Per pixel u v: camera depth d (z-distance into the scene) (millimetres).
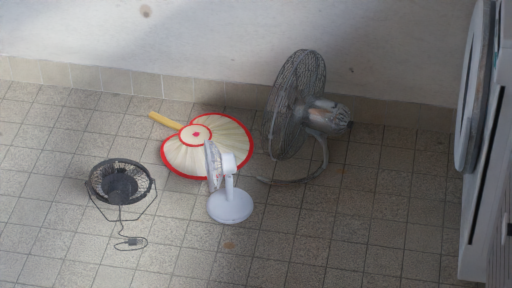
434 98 3173
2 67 3407
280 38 3121
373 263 2866
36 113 3322
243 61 3210
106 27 3215
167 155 3168
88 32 3243
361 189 3073
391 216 2994
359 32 3051
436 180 3100
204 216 2995
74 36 3265
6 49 3357
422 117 3227
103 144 3216
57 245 2916
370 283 2815
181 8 3110
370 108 3240
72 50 3308
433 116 3216
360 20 3020
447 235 2941
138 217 2988
